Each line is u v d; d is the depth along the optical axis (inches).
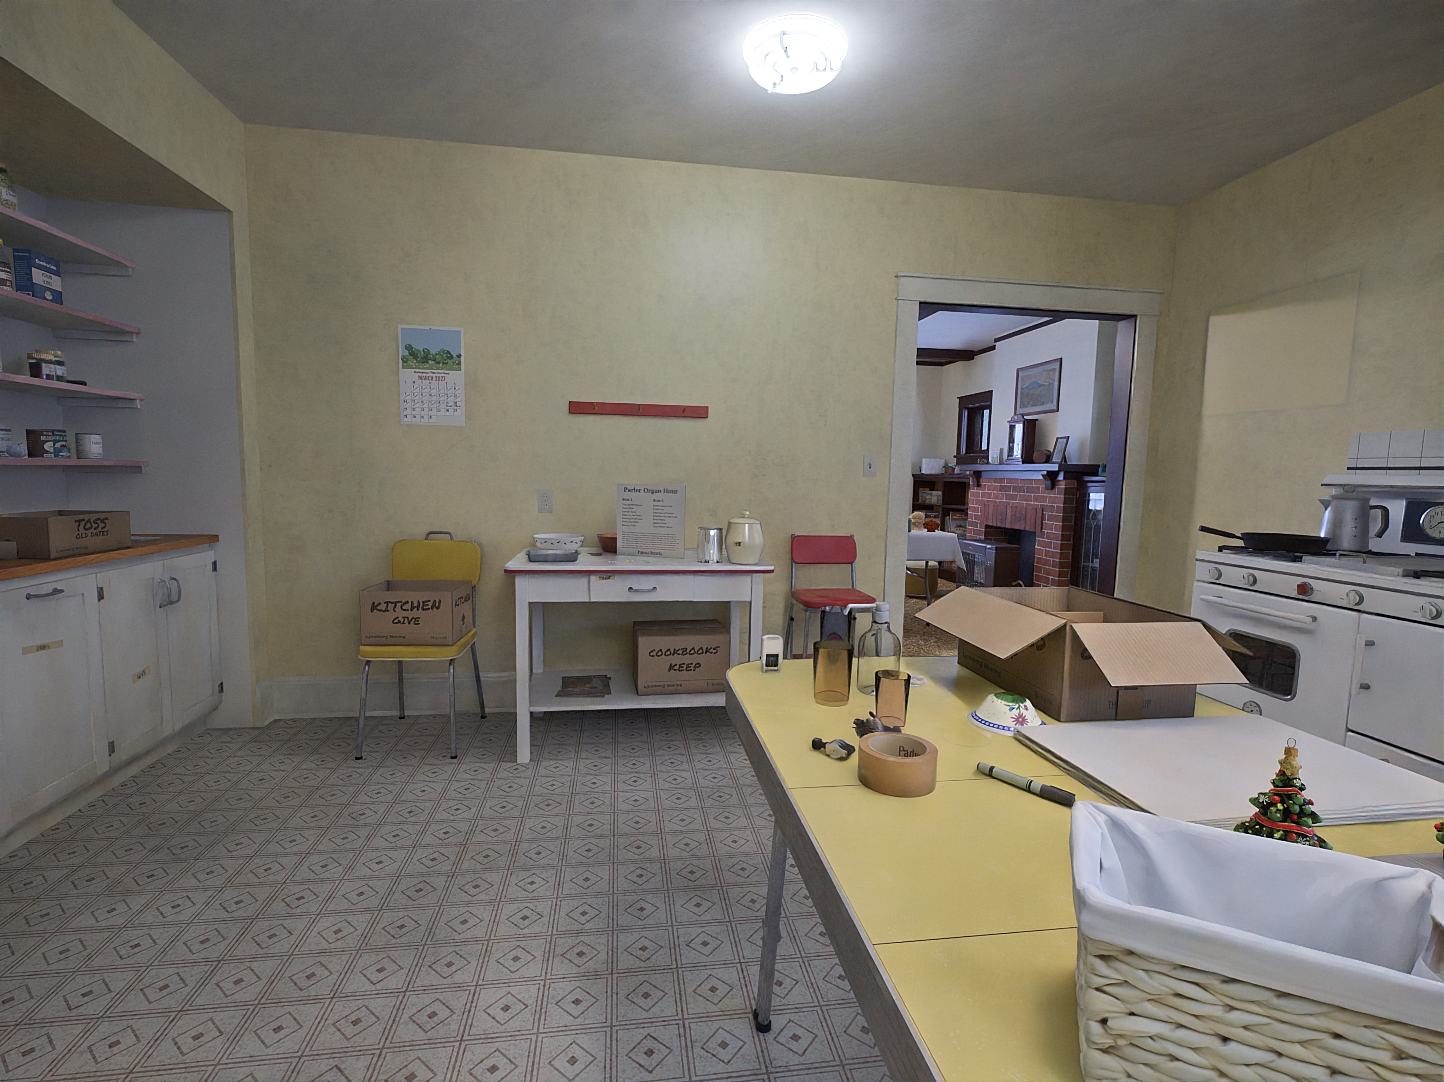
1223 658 44.16
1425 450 96.32
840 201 129.36
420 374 121.46
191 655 109.70
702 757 110.51
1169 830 21.34
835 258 130.34
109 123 83.78
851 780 36.43
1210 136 110.99
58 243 97.64
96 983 60.19
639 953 65.39
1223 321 129.03
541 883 76.07
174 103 95.96
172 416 112.36
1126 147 115.26
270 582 121.59
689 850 83.33
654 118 109.11
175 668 105.25
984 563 241.40
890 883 27.31
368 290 119.02
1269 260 119.97
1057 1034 20.06
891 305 132.87
